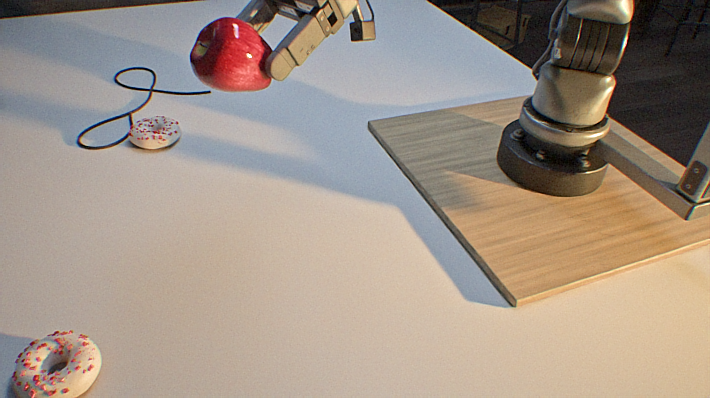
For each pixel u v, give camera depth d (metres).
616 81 3.018
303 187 0.819
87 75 1.098
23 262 0.669
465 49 1.288
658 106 2.791
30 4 1.351
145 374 0.551
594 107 0.749
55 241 0.702
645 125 2.617
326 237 0.731
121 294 0.635
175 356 0.570
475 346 0.596
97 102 1.008
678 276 0.697
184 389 0.539
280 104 1.028
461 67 1.202
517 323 0.625
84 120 0.953
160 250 0.698
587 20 0.699
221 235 0.726
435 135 0.930
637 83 3.010
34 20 1.338
